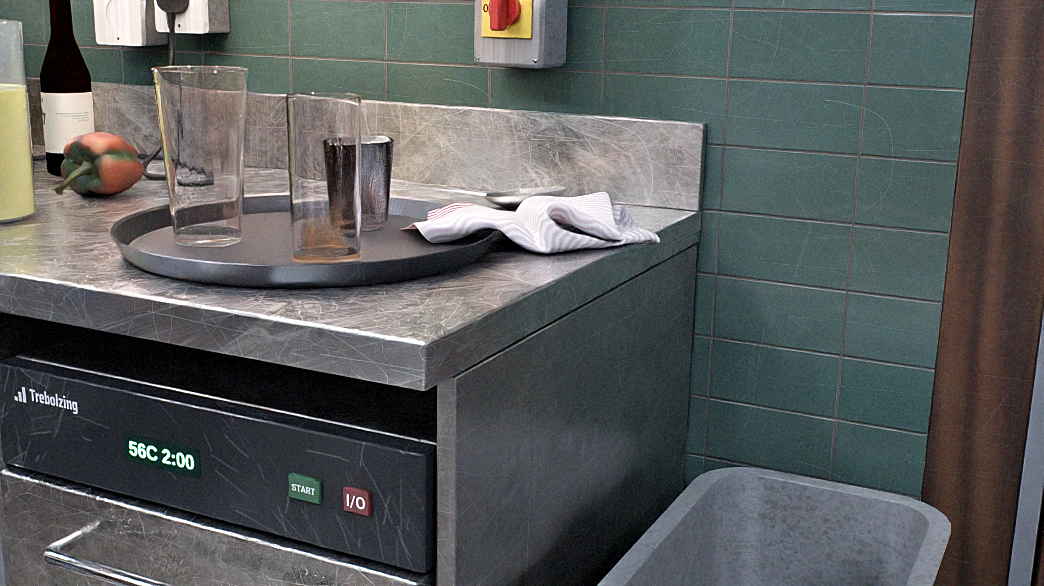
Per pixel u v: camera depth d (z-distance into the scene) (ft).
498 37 4.454
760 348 4.505
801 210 4.323
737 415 4.605
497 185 4.805
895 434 4.342
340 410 3.232
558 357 3.429
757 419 4.571
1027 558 4.185
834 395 4.414
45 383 3.503
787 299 4.417
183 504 3.351
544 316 3.304
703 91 4.393
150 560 3.427
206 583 3.344
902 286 4.219
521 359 3.204
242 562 3.263
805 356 4.433
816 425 4.470
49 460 3.567
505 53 4.462
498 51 4.473
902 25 4.034
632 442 4.104
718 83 4.362
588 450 3.737
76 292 3.200
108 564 3.513
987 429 4.191
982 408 4.184
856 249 4.264
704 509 4.211
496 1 4.318
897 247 4.198
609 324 3.762
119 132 5.661
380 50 4.978
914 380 4.270
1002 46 3.909
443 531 3.001
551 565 3.582
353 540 3.098
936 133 4.058
